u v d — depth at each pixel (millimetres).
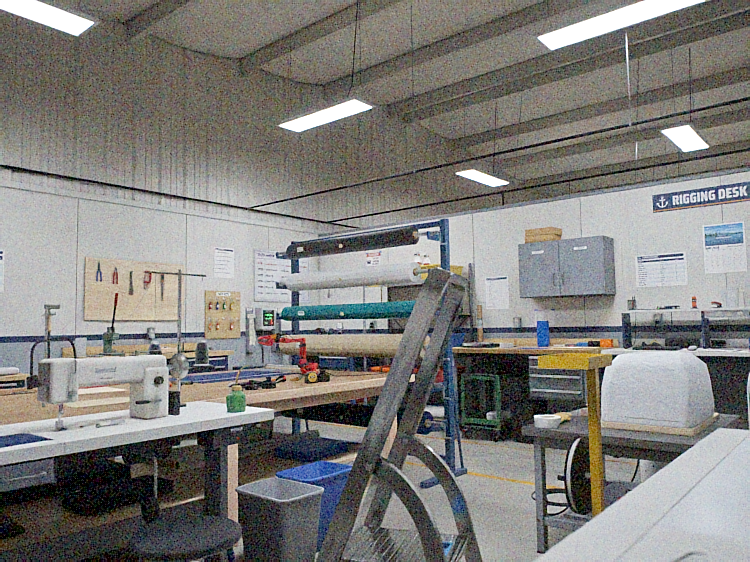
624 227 5716
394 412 1270
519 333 6363
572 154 11376
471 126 10511
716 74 8523
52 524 2688
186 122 6831
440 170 10940
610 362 2565
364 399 7025
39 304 5518
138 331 6247
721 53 7824
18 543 2454
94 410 2601
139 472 3640
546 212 6230
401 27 6747
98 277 5934
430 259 7146
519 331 6364
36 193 5556
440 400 6963
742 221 5087
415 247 7298
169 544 1768
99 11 5948
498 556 2922
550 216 6200
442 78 8535
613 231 5780
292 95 8171
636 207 5653
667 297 5443
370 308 4690
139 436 2070
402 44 7266
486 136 10888
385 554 1358
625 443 2671
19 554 2030
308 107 8396
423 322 1272
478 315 6529
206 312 6881
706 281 5245
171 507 2474
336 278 4921
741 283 5074
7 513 2862
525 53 7837
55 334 5611
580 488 2443
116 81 6237
